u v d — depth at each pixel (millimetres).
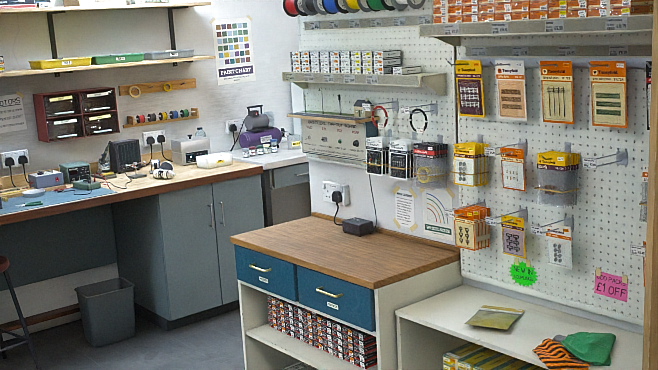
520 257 2586
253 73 5296
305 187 5712
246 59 5247
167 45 4868
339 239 3132
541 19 2185
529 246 2610
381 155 2962
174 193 4299
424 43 2812
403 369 2714
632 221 2304
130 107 4765
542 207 2542
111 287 4483
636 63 2204
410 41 2863
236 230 4591
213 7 5040
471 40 2645
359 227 3140
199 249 4447
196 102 5049
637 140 2247
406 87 2920
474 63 2577
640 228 2288
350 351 2976
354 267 2769
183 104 4992
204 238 4459
